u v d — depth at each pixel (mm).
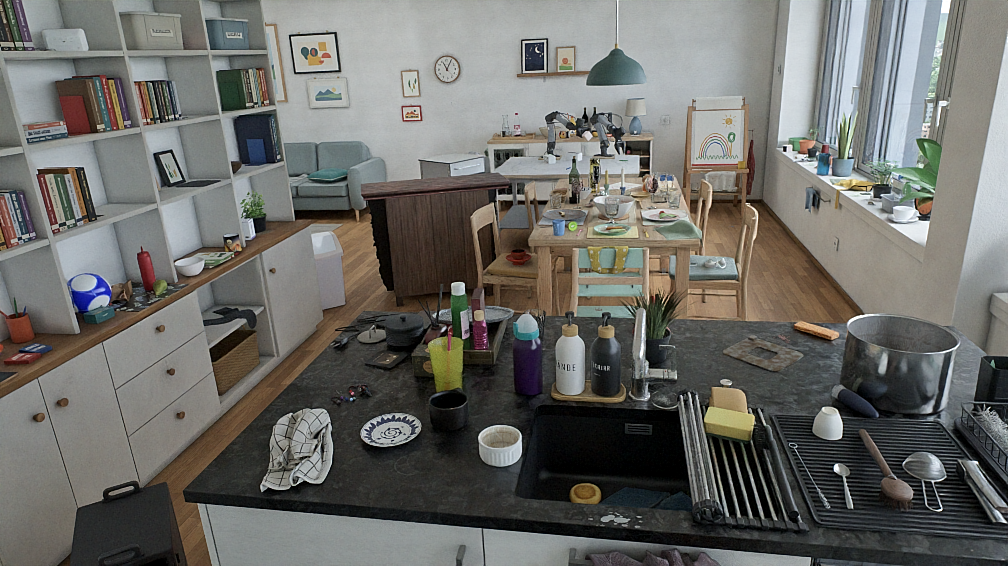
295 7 7595
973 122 2593
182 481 2884
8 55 2247
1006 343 2640
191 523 2614
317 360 1915
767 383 1662
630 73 3937
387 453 1445
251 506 1332
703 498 1223
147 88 2961
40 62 2660
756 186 7324
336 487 1338
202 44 3309
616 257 3186
